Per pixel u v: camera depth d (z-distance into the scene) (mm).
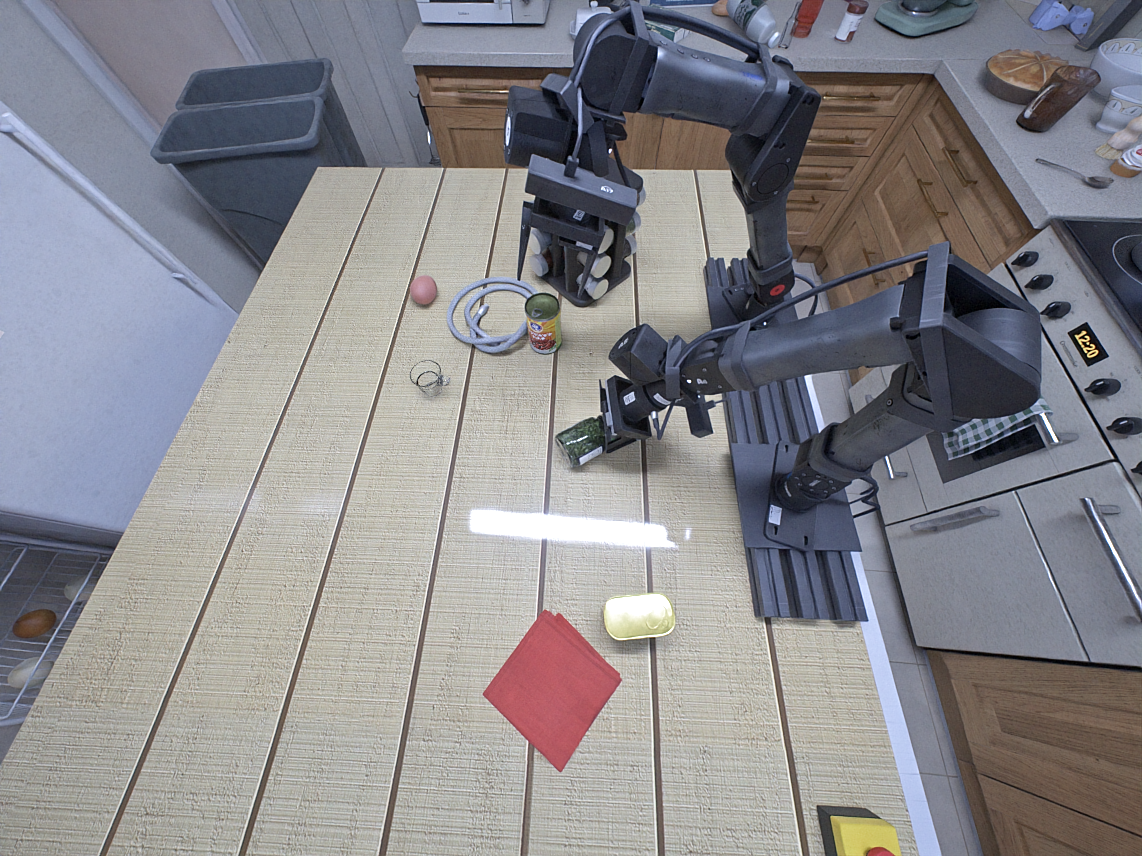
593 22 380
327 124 1441
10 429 657
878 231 1601
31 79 1096
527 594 652
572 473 744
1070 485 894
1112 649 807
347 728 577
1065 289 931
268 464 764
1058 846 901
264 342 897
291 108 1345
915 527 1231
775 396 763
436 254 1012
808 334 386
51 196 688
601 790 541
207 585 668
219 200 1355
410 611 644
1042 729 941
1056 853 901
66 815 540
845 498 666
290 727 579
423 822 530
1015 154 1067
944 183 1310
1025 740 975
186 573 677
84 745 574
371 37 1734
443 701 589
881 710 574
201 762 563
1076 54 1297
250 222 1443
